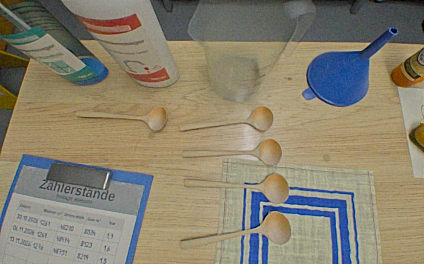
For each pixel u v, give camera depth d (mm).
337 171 304
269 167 307
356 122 328
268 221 281
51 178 290
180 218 288
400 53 367
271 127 327
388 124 327
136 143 320
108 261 269
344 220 284
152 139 322
